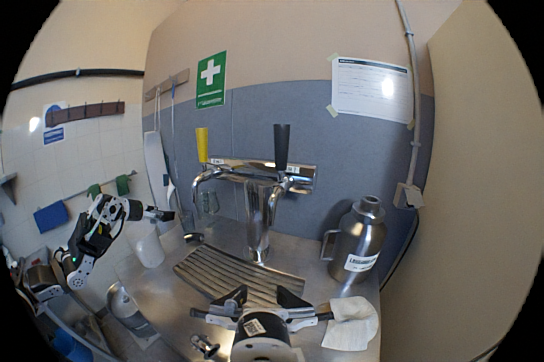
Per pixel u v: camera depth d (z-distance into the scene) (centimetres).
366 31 32.4
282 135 28.1
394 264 50.4
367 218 34.6
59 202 34.3
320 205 59.4
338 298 34.1
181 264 42.4
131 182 98.3
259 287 37.8
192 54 61.6
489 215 9.5
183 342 19.9
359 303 30.8
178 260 46.6
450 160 25.4
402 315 28.1
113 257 77.9
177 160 86.9
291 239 63.1
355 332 22.4
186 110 73.1
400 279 40.7
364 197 38.3
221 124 66.6
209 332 24.5
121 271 33.4
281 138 28.3
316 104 49.3
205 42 56.7
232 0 43.4
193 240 56.6
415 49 26.8
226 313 13.6
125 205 26.2
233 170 43.5
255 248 49.7
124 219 25.5
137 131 96.3
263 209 45.8
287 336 10.0
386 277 53.4
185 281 37.5
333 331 24.9
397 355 16.9
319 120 50.6
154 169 82.0
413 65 28.9
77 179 51.6
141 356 36.5
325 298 35.6
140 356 36.0
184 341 20.3
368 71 38.2
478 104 10.9
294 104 52.2
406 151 40.9
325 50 41.3
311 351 20.9
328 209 58.5
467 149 17.8
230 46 53.2
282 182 32.1
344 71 41.6
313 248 57.3
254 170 41.0
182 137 79.6
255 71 53.4
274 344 8.4
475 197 14.7
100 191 68.3
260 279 42.9
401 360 13.8
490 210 9.4
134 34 56.8
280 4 38.6
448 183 26.1
